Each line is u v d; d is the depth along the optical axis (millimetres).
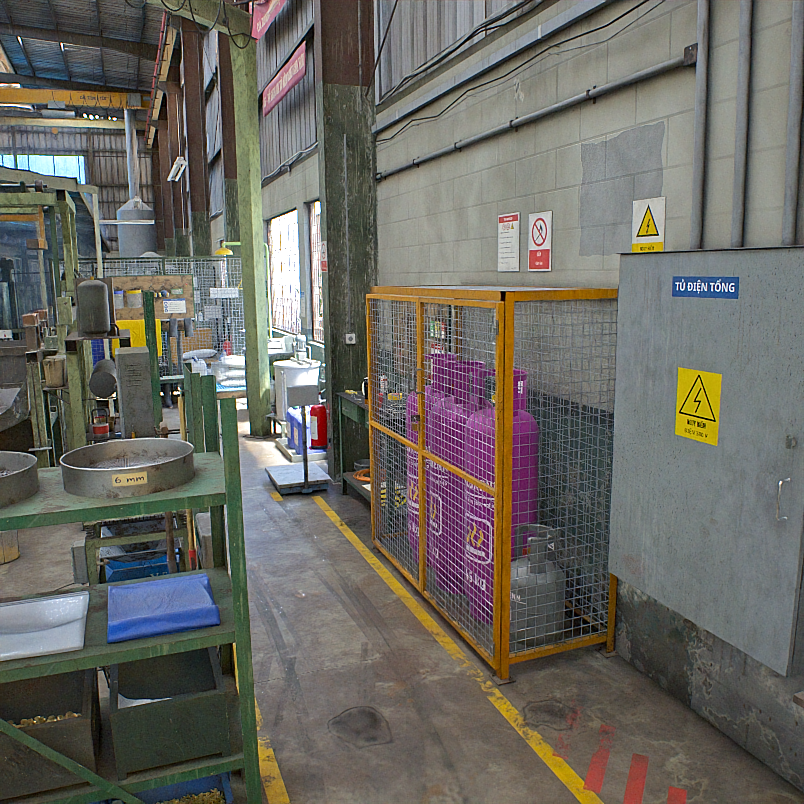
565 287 3467
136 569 3979
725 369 2293
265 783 2535
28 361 5560
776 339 2097
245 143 7536
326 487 6037
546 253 3676
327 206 5963
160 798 2240
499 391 2939
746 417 2226
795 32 2176
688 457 2480
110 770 1876
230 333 11802
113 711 1811
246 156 7557
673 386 2524
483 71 4103
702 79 2564
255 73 7521
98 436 5206
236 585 1843
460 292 3260
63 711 2084
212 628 1881
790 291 2037
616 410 2837
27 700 2072
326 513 5474
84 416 5393
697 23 2551
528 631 3325
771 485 2154
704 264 2341
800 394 2033
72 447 5744
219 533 2271
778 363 2097
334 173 5940
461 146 4429
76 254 7029
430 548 4163
